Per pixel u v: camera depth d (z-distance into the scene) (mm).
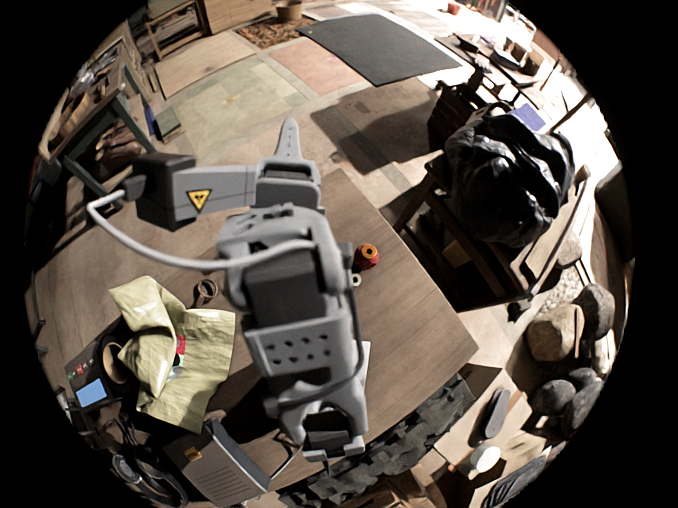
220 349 393
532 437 751
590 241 1398
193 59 1930
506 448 767
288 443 355
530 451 640
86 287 1240
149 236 1357
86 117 703
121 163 1221
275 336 110
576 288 1311
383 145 1566
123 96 925
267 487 292
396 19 2295
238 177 144
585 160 1731
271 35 2103
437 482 947
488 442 660
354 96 1711
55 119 653
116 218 1393
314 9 2333
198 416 311
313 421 166
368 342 395
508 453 708
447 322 422
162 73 1888
